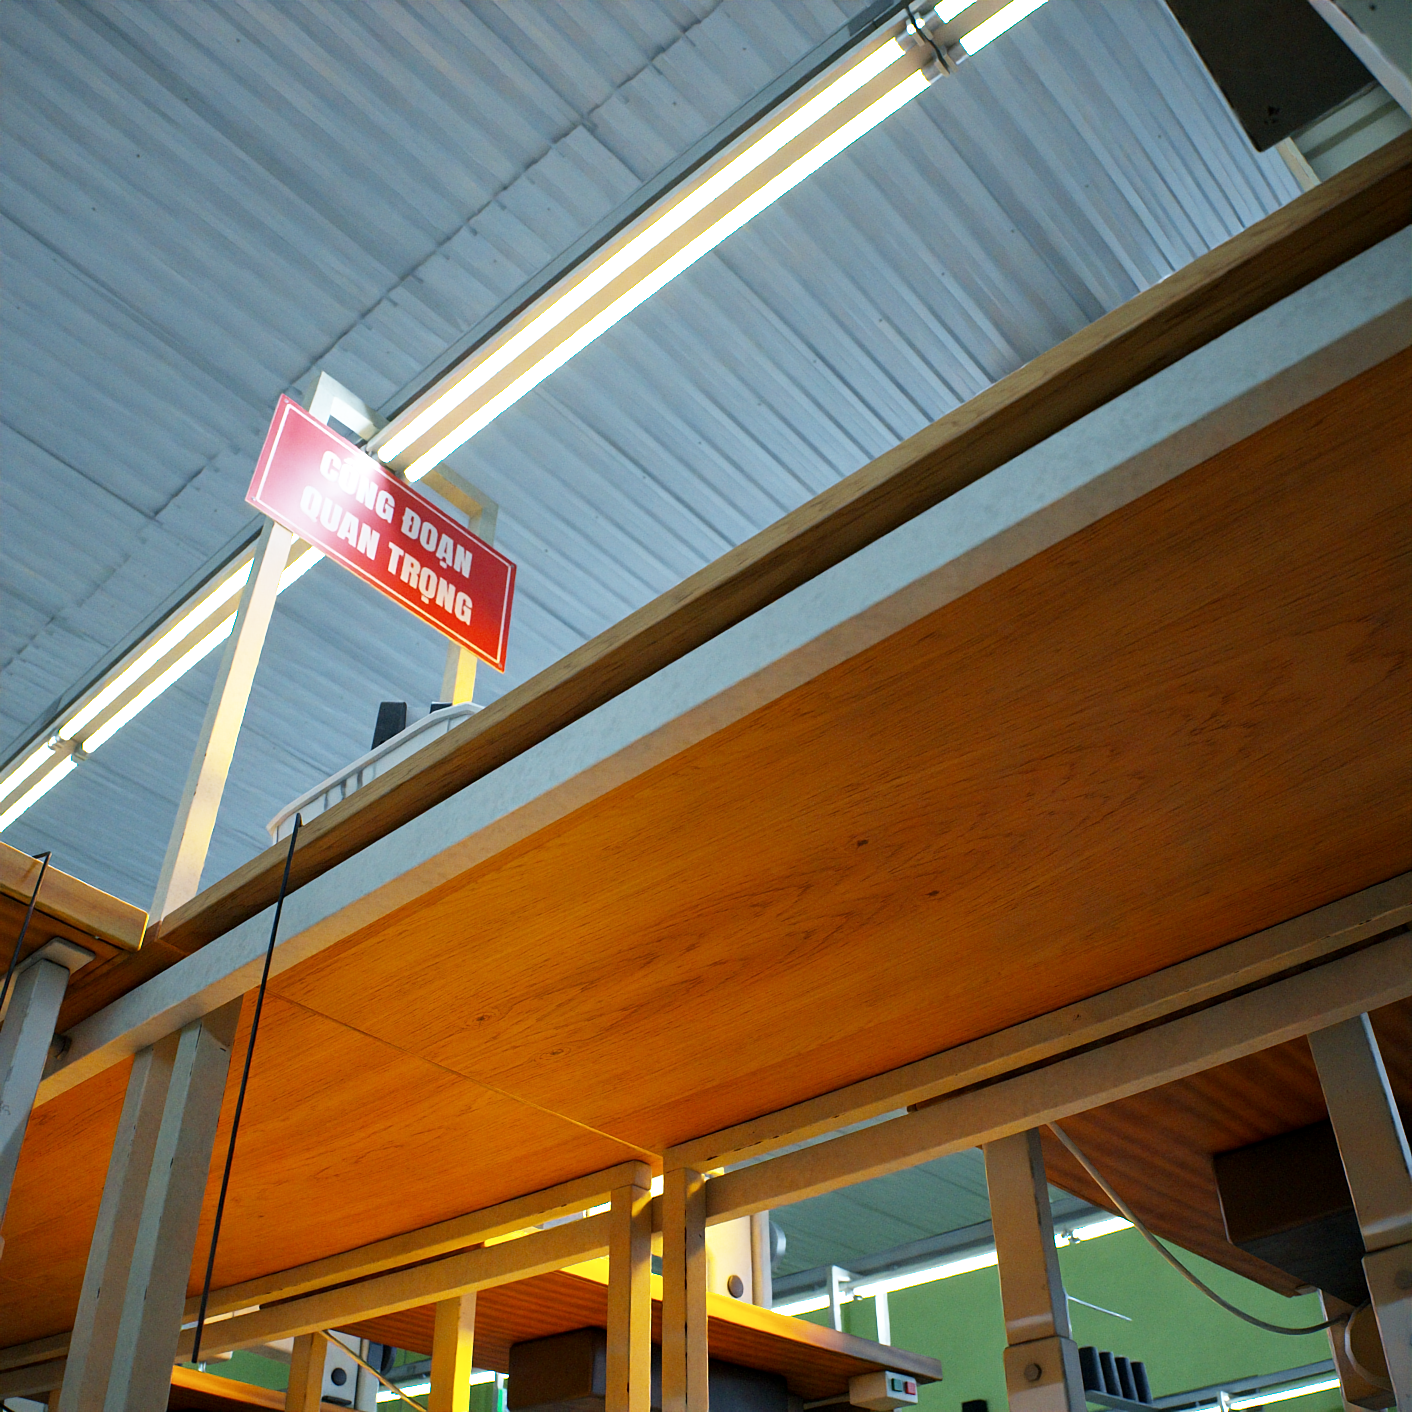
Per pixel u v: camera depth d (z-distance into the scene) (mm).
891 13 1885
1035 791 972
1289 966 1123
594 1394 1947
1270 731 922
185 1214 970
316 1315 1804
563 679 873
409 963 1155
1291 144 1856
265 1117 1421
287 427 2209
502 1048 1284
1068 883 1068
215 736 1810
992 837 1016
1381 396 699
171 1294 930
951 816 994
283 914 990
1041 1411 1140
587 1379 1955
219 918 1098
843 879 1058
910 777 957
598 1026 1248
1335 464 736
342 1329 2053
